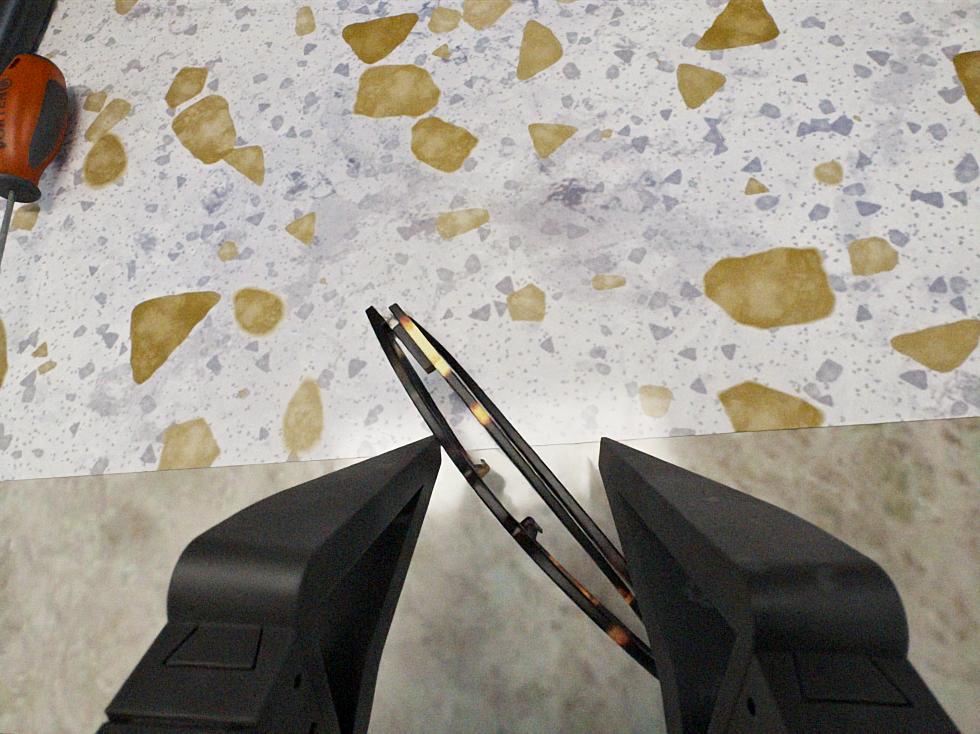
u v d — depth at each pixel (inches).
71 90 10.07
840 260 6.88
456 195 8.06
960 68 7.50
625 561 4.81
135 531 7.15
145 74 9.91
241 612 2.73
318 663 3.00
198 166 9.00
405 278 7.73
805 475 6.18
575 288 7.29
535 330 7.18
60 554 7.20
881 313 6.59
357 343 7.51
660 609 3.99
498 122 8.37
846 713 2.28
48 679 6.70
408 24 9.33
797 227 7.10
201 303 8.11
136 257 8.57
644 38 8.48
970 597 5.58
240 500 7.07
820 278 6.84
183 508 7.16
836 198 7.15
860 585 2.57
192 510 7.13
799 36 8.06
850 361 6.47
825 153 7.39
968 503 5.85
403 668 6.15
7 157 8.58
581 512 5.00
